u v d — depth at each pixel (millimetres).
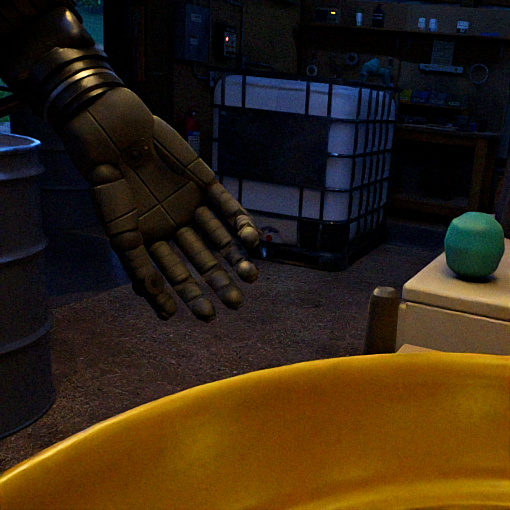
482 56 5884
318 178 3814
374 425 239
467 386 250
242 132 3873
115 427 177
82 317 2849
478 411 251
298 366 227
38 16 419
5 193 1714
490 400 251
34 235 1869
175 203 457
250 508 208
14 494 147
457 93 6047
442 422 248
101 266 3617
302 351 2739
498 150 6248
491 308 672
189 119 4776
